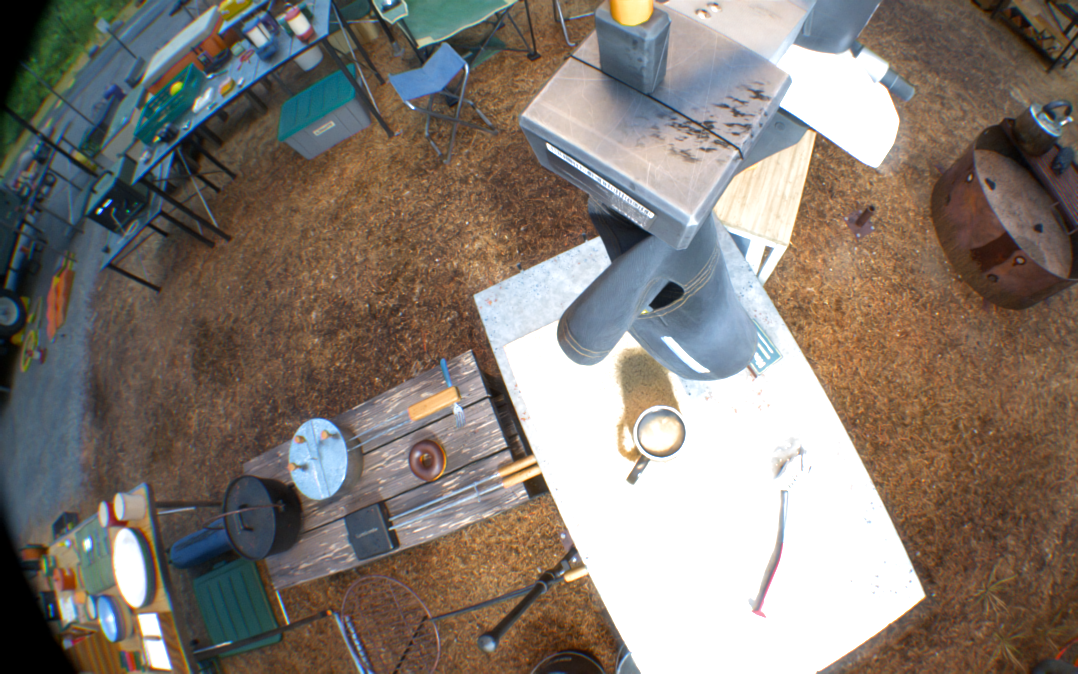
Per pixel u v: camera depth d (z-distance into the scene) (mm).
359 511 892
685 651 560
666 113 75
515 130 1893
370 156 1916
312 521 917
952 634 1068
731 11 87
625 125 75
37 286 2038
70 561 597
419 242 1715
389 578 878
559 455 676
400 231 1741
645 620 582
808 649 544
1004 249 1260
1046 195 1479
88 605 497
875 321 1498
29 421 1500
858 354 1460
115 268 1418
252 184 1958
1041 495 1199
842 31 123
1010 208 1469
